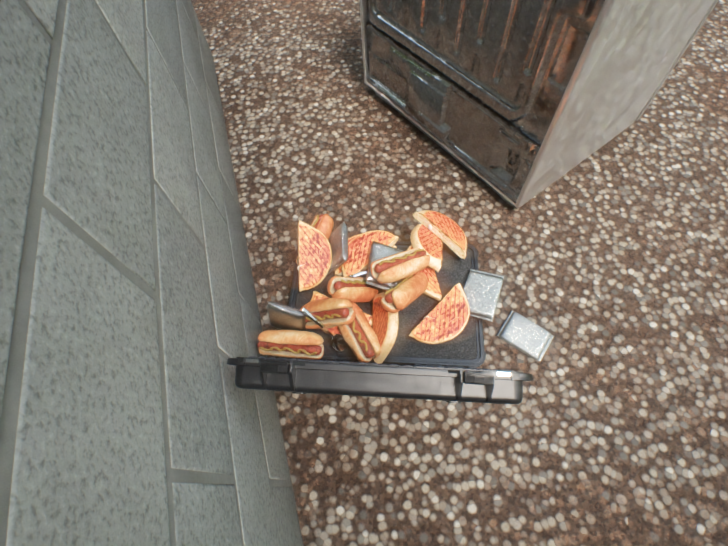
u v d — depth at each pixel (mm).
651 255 1170
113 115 519
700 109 1433
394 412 1003
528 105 987
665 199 1259
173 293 554
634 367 1023
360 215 1287
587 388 1006
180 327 545
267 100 1566
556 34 831
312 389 624
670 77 1518
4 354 251
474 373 577
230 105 1564
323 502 918
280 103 1554
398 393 614
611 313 1094
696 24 1056
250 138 1474
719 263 1147
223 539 489
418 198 1308
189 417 493
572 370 1028
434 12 1054
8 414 244
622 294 1118
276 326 958
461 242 1033
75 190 383
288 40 1743
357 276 1013
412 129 1454
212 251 823
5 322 259
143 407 395
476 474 929
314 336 909
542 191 1297
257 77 1635
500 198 1292
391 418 997
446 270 1045
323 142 1445
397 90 1403
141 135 600
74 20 481
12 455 238
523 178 1147
